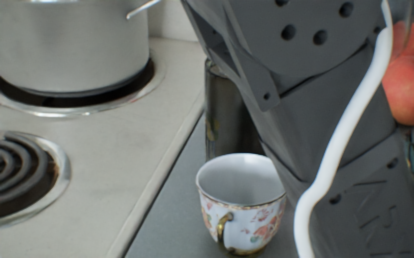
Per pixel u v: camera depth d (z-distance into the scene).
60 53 0.995
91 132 0.977
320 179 0.338
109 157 0.928
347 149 0.350
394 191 0.373
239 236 0.733
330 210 0.364
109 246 0.788
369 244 0.382
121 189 0.872
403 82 0.938
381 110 0.348
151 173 0.899
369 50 0.333
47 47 0.991
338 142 0.331
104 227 0.814
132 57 1.047
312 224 0.391
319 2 0.291
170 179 0.881
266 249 0.777
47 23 0.976
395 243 0.390
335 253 0.384
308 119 0.335
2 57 1.035
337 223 0.369
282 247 0.779
